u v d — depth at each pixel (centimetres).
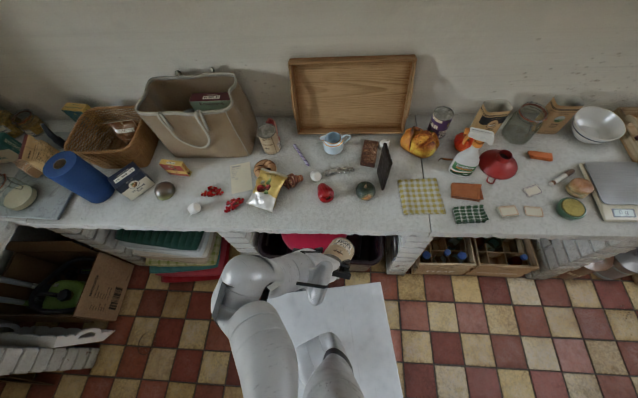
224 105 108.6
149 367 153.6
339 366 44.7
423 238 112.1
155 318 165.6
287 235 133.5
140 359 155.8
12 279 145.1
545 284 159.2
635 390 134.6
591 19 85.9
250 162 117.6
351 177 110.7
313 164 114.9
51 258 168.7
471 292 160.0
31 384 154.1
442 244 167.7
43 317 142.8
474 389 139.0
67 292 153.7
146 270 179.8
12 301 144.7
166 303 169.2
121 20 93.6
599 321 148.8
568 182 103.1
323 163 114.8
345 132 119.2
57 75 115.0
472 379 140.9
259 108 125.4
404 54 99.1
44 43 102.5
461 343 148.8
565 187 101.3
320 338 60.3
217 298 41.1
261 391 28.2
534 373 140.3
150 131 119.8
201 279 171.9
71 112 122.5
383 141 112.7
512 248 166.1
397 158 113.3
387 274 166.8
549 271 143.6
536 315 152.2
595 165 102.2
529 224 96.6
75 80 116.8
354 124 120.3
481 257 164.5
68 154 100.6
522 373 140.6
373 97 110.9
